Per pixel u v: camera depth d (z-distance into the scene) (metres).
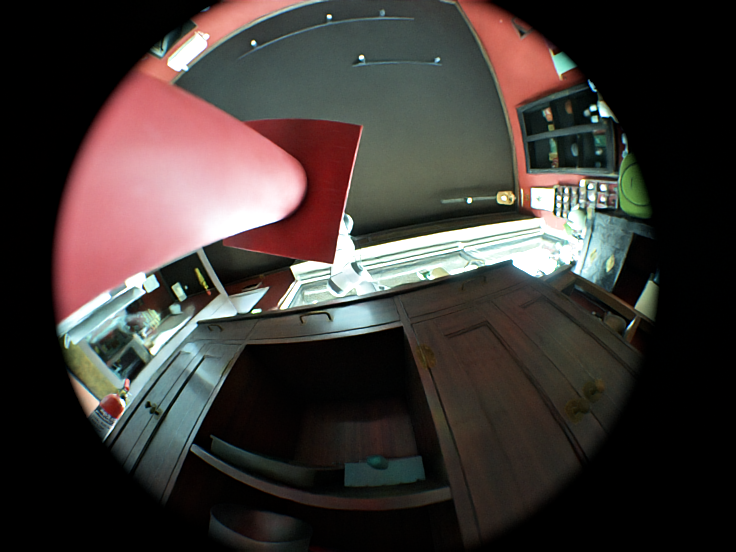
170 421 0.124
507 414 0.107
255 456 0.123
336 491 0.096
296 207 0.300
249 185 0.123
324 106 1.439
